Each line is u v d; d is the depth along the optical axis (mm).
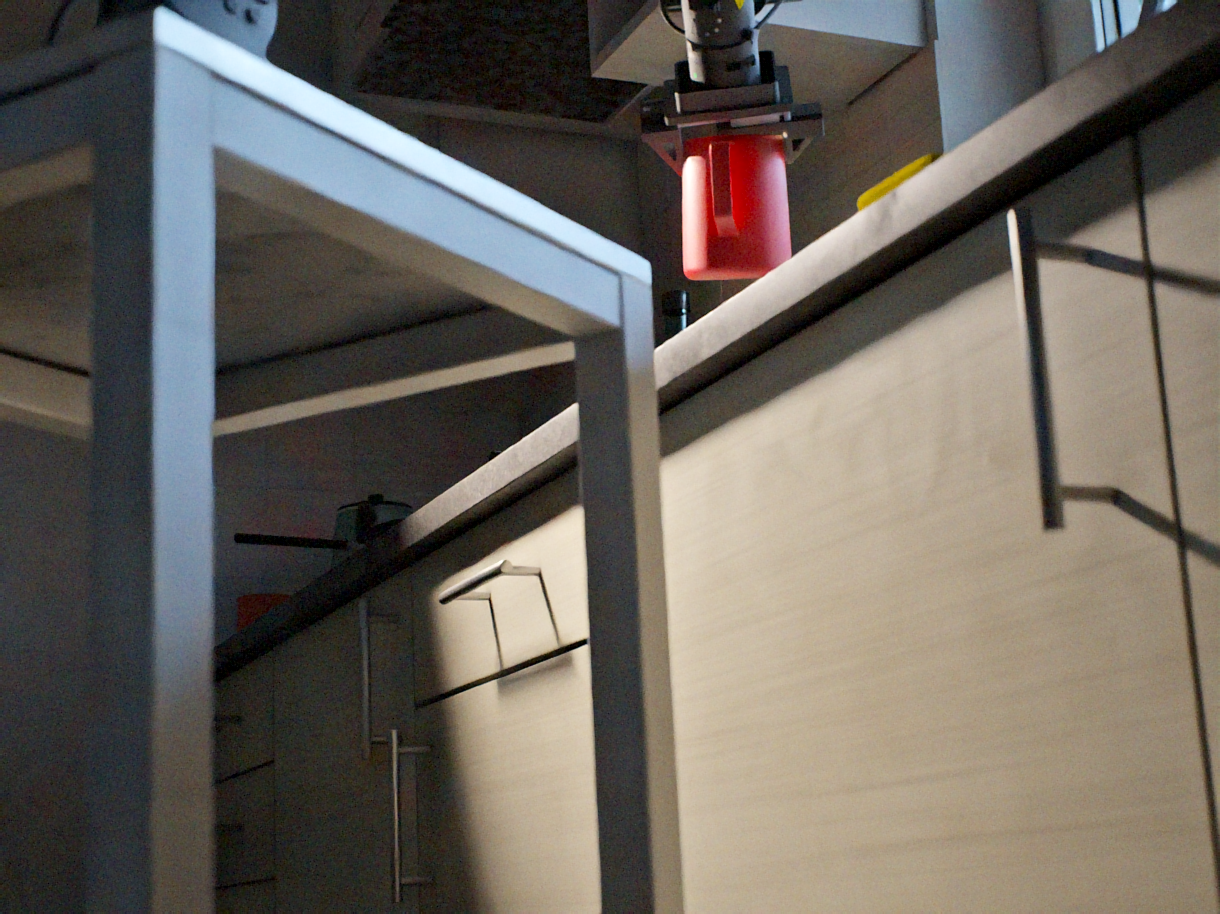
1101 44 2168
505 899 1746
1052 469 968
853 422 1226
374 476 3261
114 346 768
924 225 1119
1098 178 1010
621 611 1059
